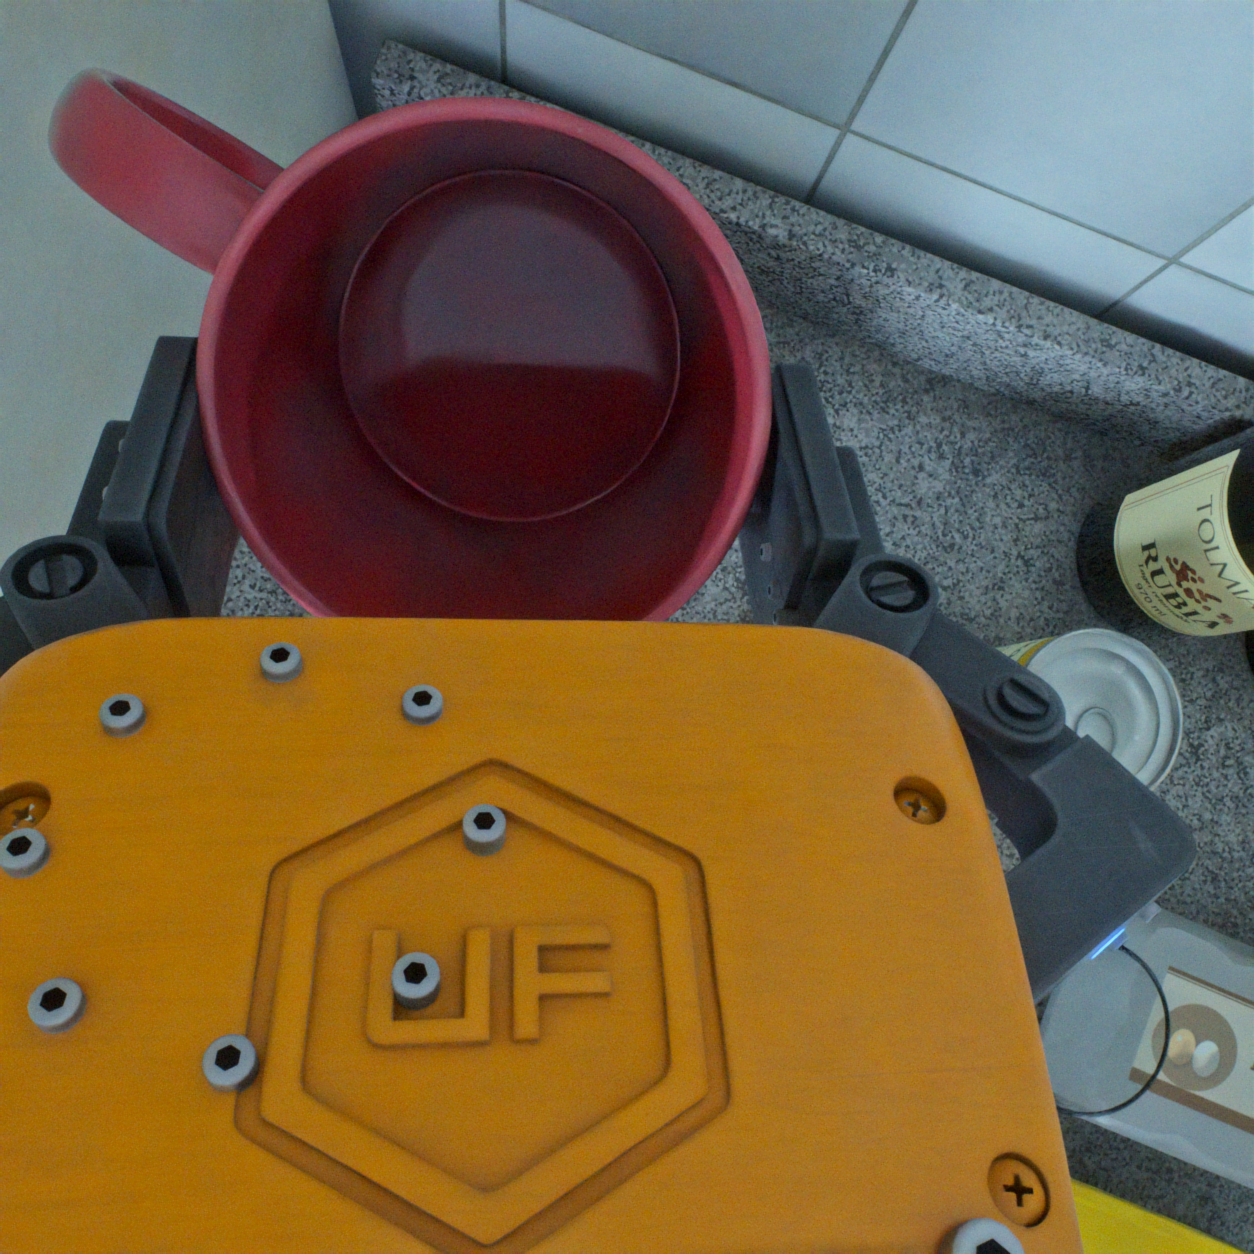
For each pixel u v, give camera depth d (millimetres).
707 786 105
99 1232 77
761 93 454
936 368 565
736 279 152
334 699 106
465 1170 82
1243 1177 483
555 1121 85
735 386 175
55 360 352
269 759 101
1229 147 394
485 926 94
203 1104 82
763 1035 90
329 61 489
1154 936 485
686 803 103
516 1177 82
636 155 146
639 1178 82
